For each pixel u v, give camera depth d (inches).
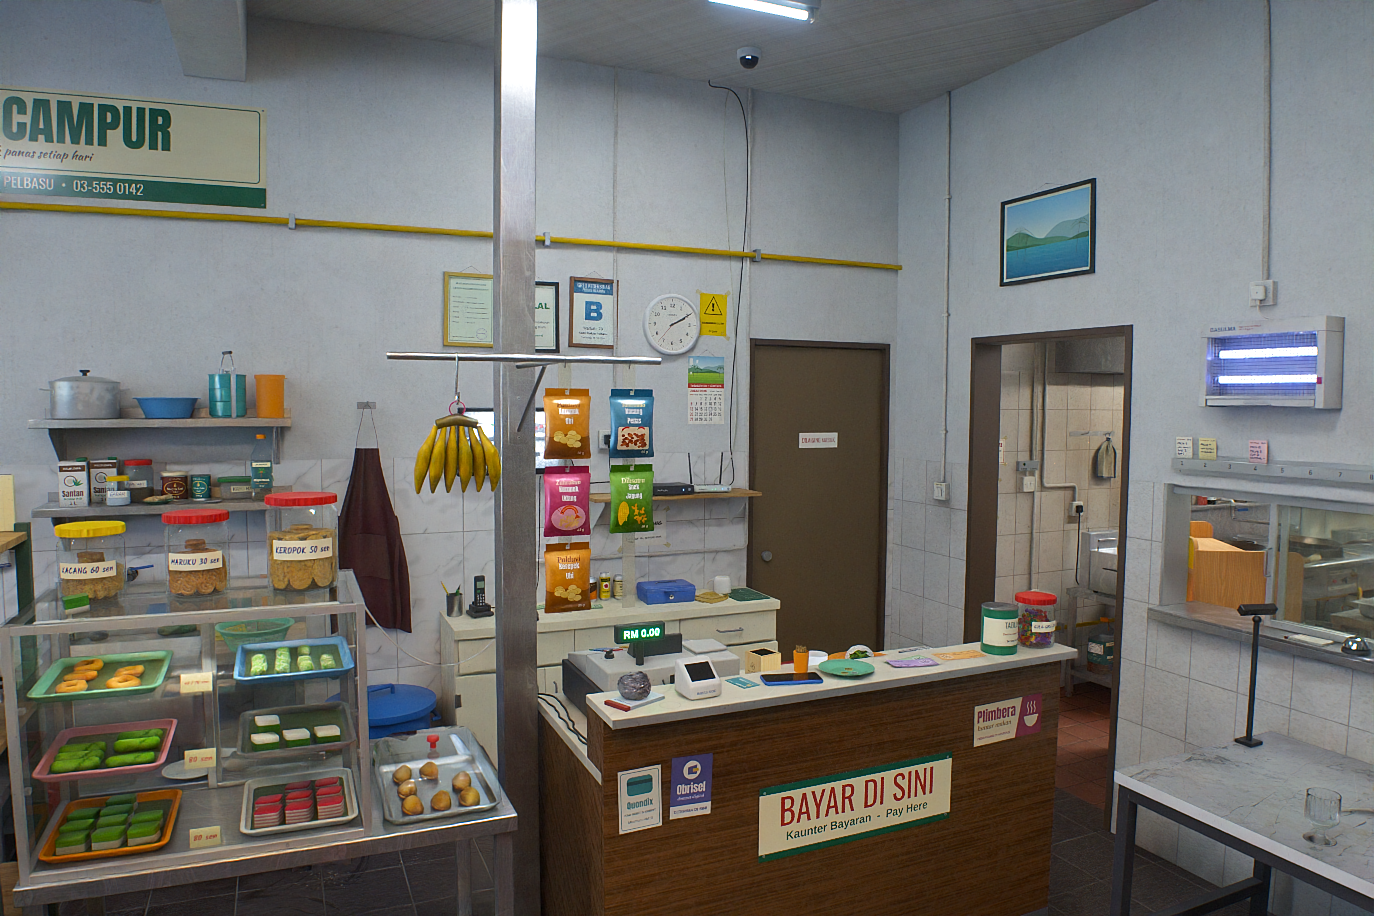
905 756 98.30
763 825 91.25
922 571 192.87
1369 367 109.88
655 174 174.34
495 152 100.55
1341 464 112.93
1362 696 111.03
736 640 170.23
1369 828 87.58
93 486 135.86
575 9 143.88
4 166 131.22
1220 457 128.84
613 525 85.65
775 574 191.20
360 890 129.20
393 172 154.79
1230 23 125.21
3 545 72.44
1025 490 215.39
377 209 154.11
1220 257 128.49
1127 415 143.77
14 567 135.00
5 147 131.10
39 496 135.93
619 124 170.80
